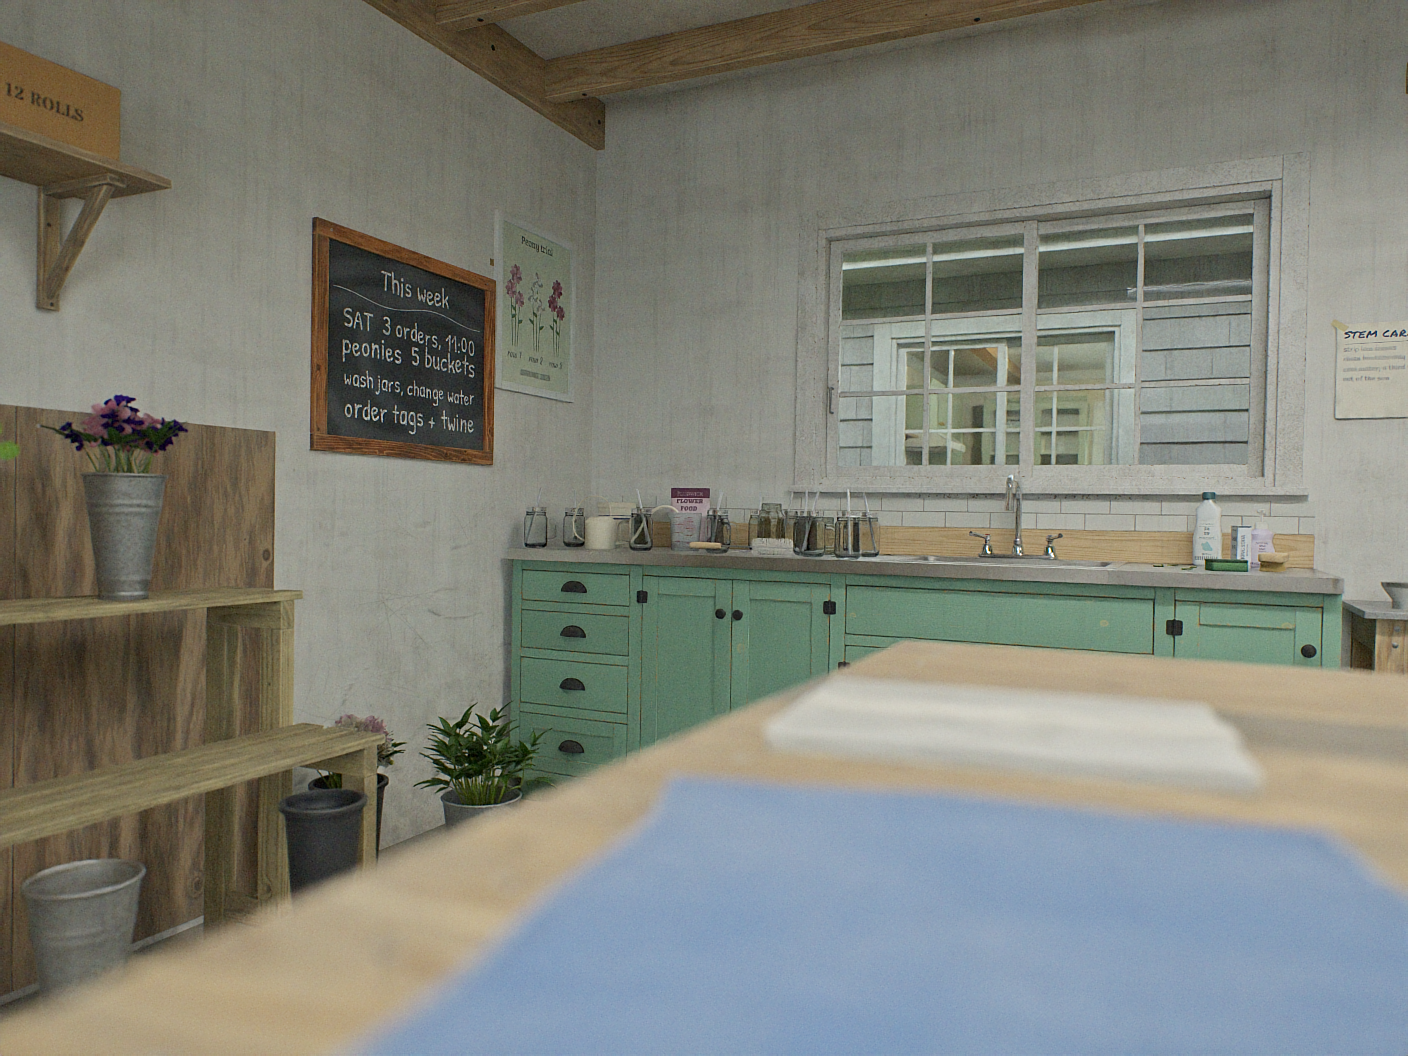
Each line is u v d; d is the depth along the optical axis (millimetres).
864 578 3011
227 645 2320
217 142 2496
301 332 2747
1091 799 500
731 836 428
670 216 3958
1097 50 3286
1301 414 3036
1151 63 3218
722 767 550
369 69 2953
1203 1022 275
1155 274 5045
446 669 3324
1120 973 304
